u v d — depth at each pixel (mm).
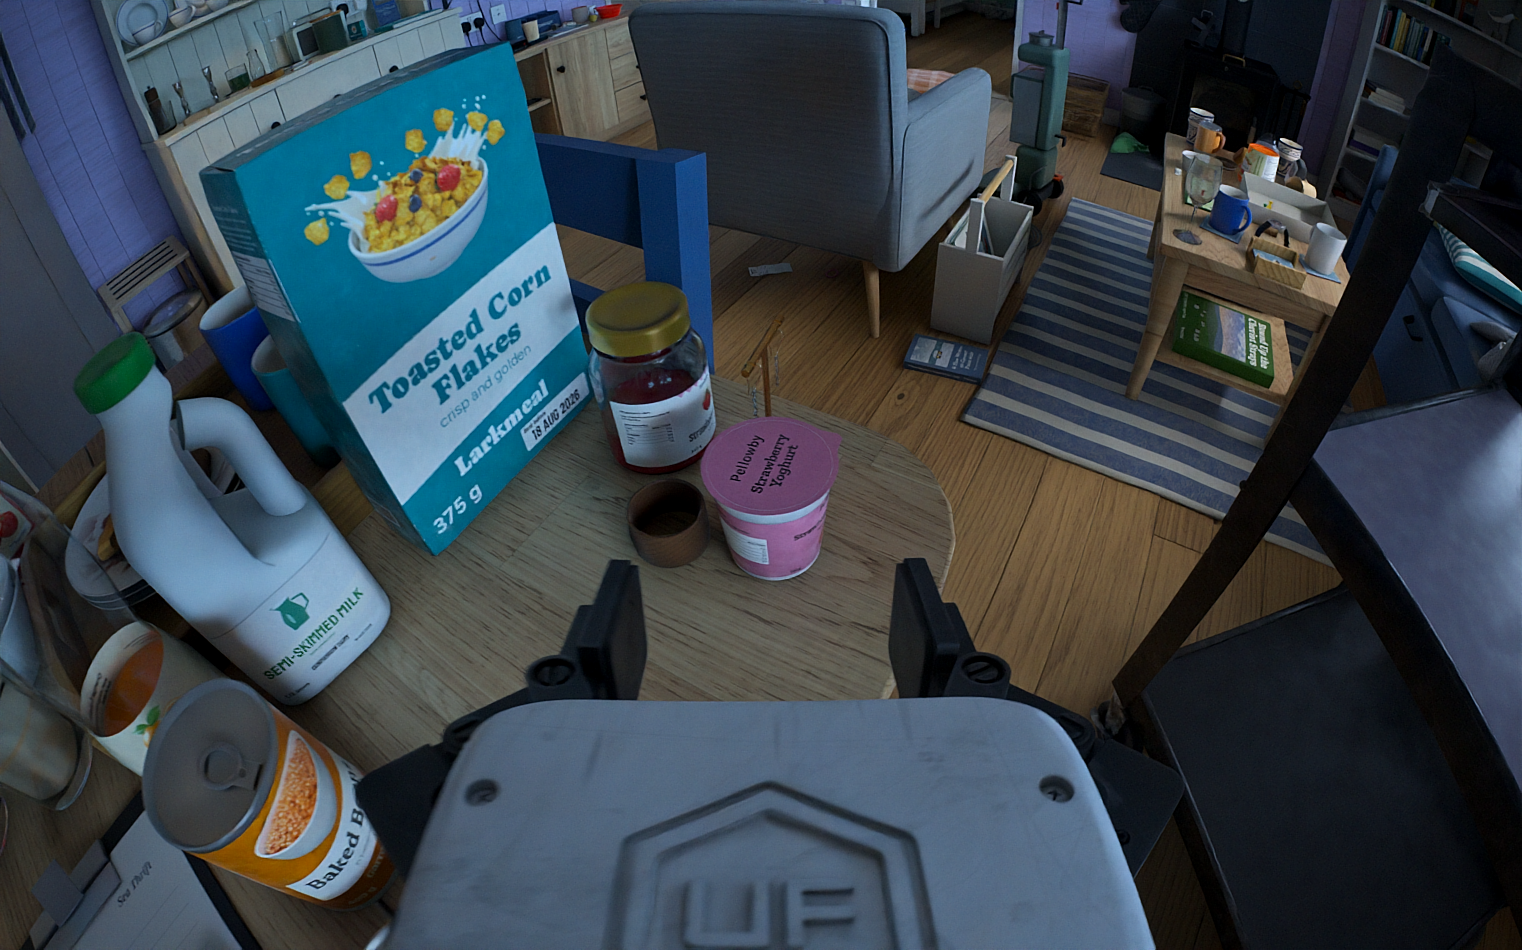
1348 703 776
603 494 421
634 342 359
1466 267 1129
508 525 407
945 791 85
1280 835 668
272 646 283
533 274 388
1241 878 642
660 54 1397
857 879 73
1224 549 639
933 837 78
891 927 66
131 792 265
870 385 1632
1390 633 407
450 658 341
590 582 375
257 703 208
